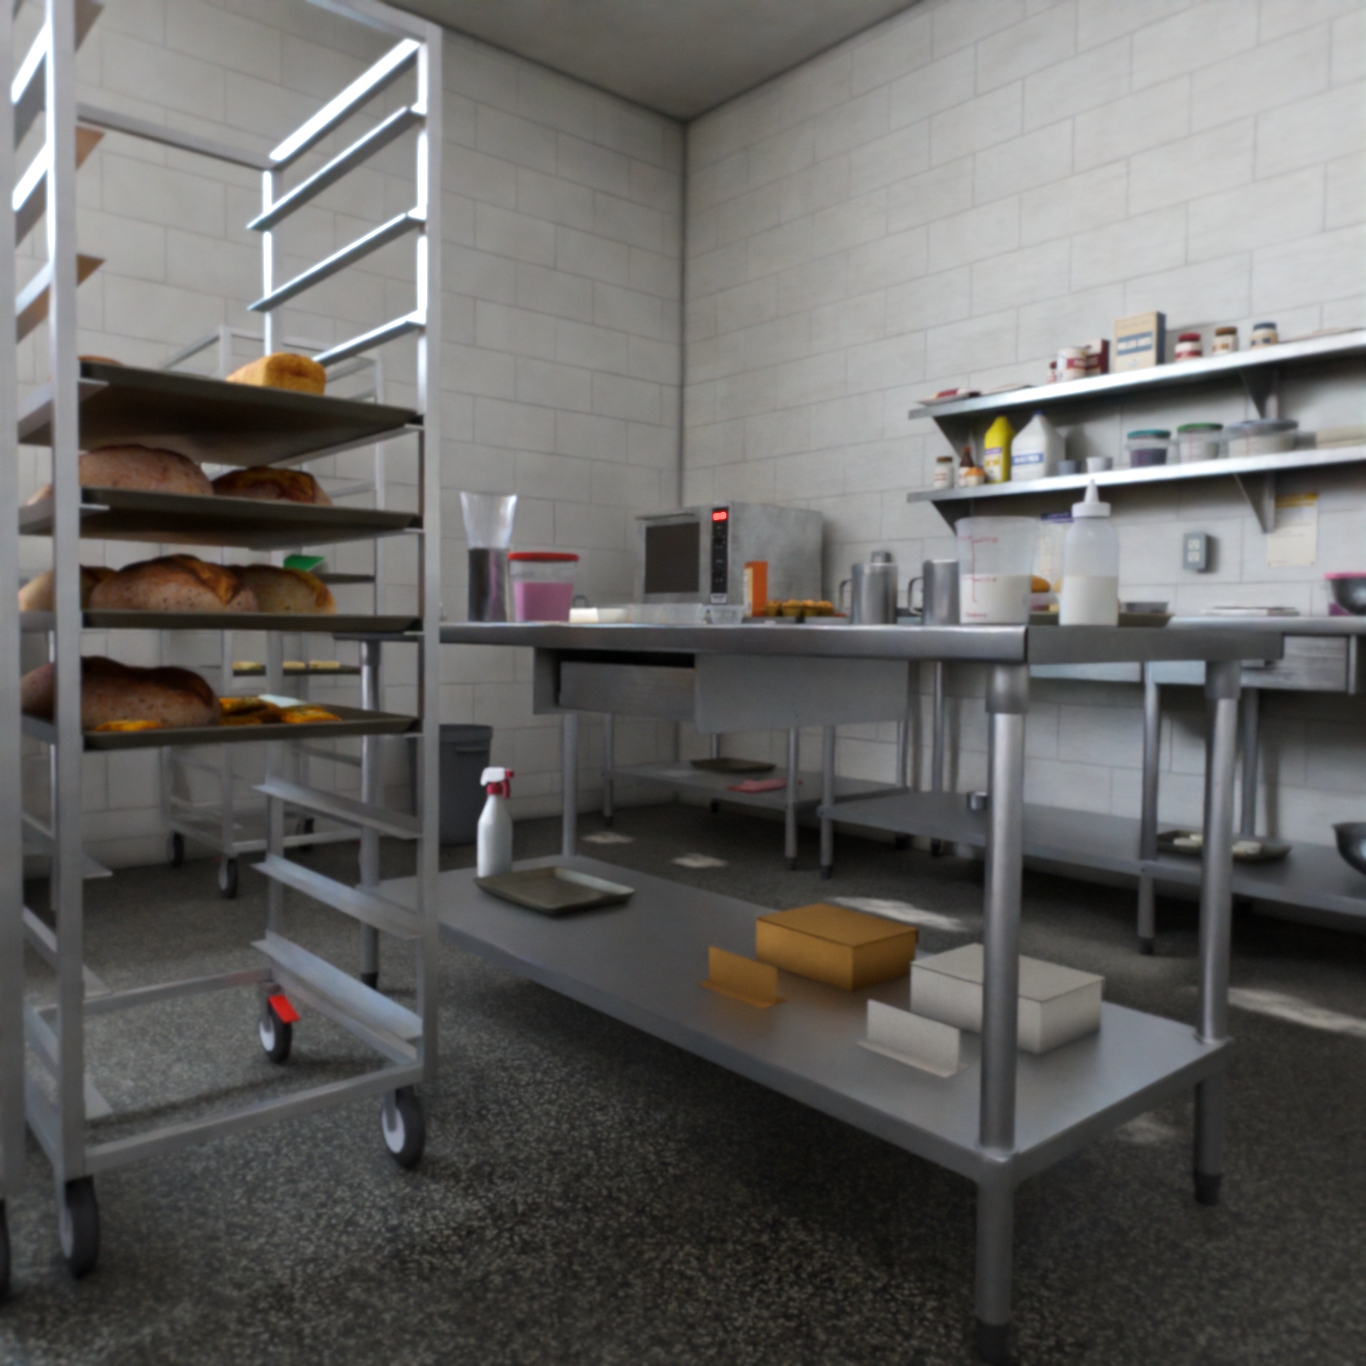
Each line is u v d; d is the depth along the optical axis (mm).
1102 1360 1302
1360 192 3161
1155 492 3630
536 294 4856
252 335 3386
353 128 4290
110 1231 1551
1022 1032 1605
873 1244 1542
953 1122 1363
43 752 3680
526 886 2570
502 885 2576
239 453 1953
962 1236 1566
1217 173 3463
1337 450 2963
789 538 4489
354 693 4379
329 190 4237
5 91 1304
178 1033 2304
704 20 4458
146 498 1427
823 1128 1901
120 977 2663
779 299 4909
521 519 4850
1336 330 3029
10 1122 1348
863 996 1830
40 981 2626
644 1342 1324
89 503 1405
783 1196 1670
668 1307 1393
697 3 4338
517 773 4886
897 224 4409
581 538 5061
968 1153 1298
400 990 2593
